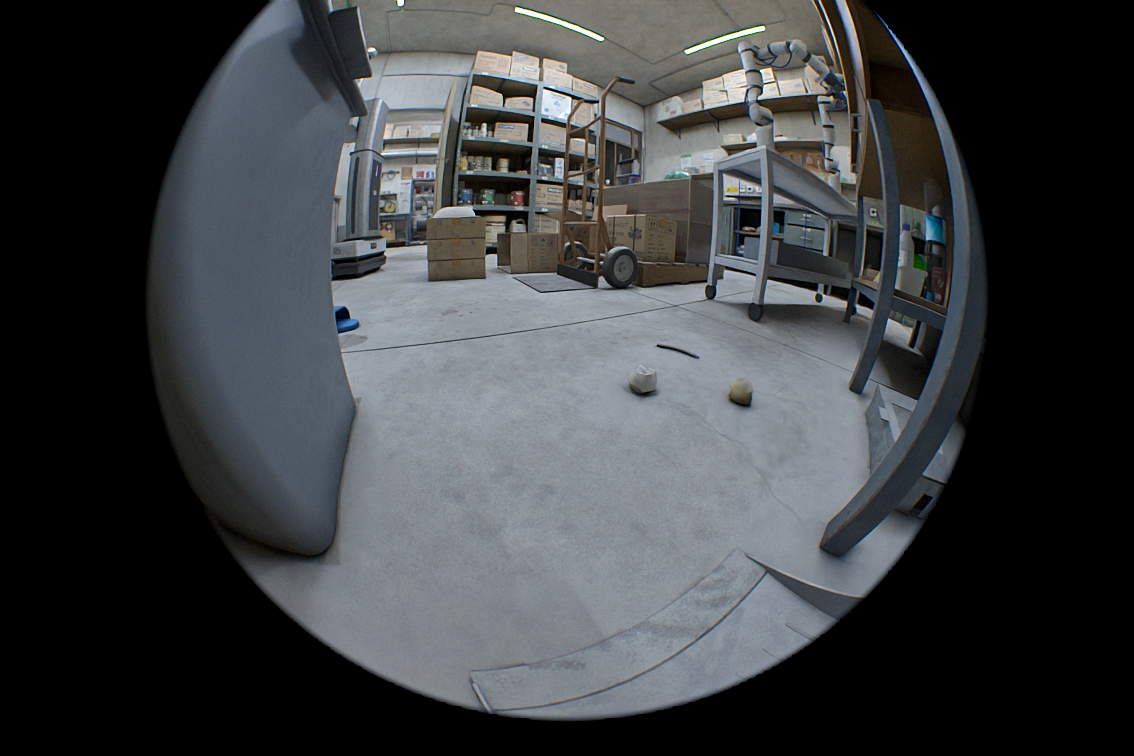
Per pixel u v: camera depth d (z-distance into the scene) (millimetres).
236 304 54
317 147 131
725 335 631
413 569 88
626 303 934
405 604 52
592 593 94
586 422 317
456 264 1231
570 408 347
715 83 2191
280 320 109
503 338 579
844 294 1602
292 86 51
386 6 754
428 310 742
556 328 661
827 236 1045
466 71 2286
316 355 170
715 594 68
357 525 104
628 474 226
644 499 190
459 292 991
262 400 68
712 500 172
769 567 67
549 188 2870
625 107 3660
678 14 1251
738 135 2334
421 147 5018
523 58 2216
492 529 151
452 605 67
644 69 2582
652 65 2434
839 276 837
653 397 372
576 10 1463
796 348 513
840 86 283
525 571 113
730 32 1236
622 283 1173
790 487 149
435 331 585
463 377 403
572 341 584
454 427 282
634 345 571
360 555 76
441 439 255
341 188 2003
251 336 68
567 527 162
